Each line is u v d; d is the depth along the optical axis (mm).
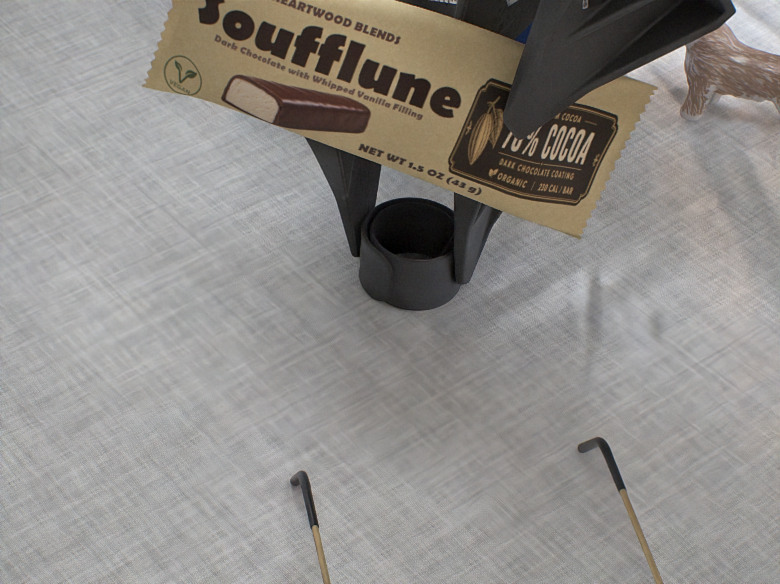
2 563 703
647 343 815
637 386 793
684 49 999
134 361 793
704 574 713
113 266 840
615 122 609
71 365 789
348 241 830
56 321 810
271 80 592
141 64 967
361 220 830
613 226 878
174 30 593
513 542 722
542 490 744
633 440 768
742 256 864
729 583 710
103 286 829
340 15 581
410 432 766
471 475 749
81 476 740
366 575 706
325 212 877
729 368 804
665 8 587
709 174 913
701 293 842
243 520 725
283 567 707
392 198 888
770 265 860
